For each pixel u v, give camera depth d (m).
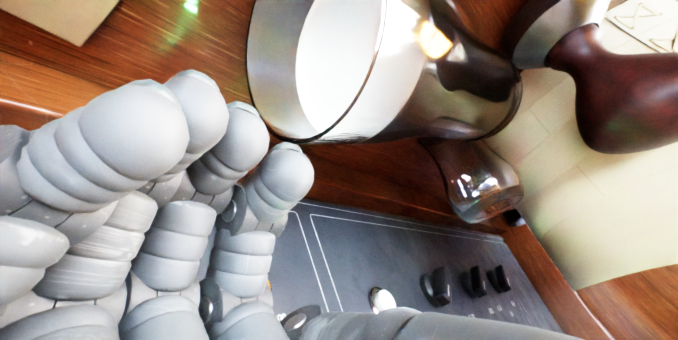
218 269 0.091
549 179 0.278
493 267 0.520
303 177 0.088
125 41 0.161
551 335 0.055
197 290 0.086
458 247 0.459
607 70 0.204
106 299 0.065
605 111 0.196
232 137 0.076
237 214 0.091
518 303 0.507
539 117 0.280
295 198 0.090
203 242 0.085
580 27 0.222
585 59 0.219
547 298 0.619
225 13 0.165
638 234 0.235
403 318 0.077
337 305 0.226
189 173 0.079
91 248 0.061
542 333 0.056
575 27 0.221
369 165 0.333
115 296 0.066
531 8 0.226
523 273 0.630
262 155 0.081
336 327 0.088
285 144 0.092
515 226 0.605
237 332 0.083
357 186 0.311
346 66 0.162
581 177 0.257
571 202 0.265
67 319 0.057
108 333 0.059
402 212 0.388
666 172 0.228
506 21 0.237
